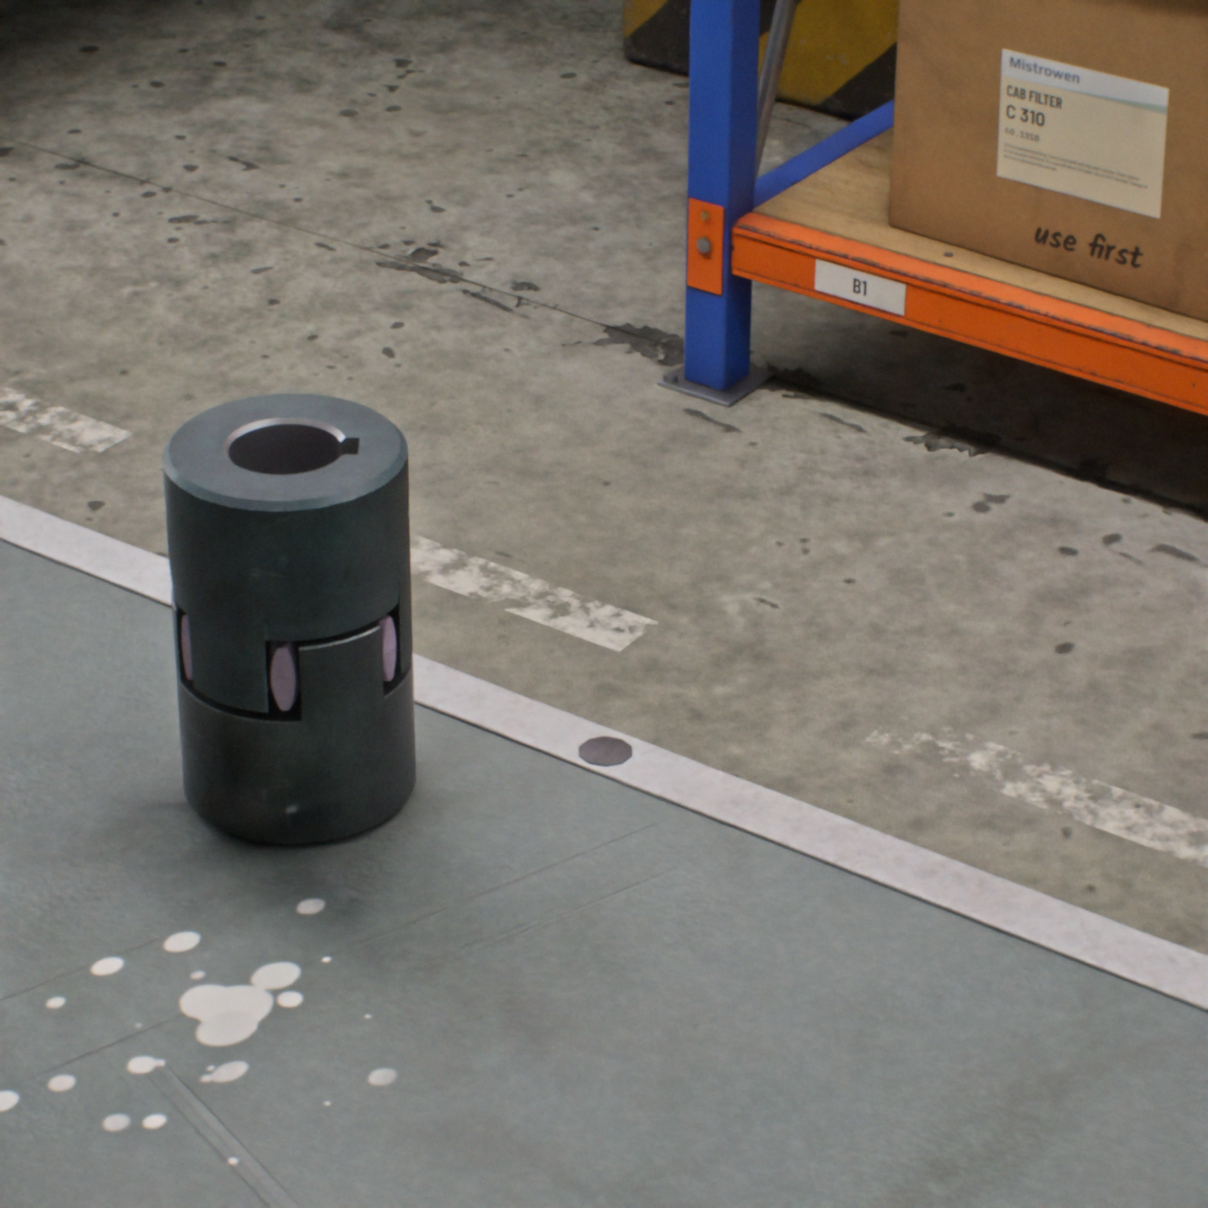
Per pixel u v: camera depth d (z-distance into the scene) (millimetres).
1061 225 2576
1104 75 2499
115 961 558
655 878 581
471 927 569
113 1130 522
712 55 2624
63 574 669
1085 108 2520
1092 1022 547
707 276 2714
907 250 2639
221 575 564
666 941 566
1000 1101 530
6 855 585
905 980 557
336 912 572
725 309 2720
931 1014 549
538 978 556
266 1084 532
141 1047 540
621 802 601
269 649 574
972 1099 530
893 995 553
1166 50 2459
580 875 582
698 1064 537
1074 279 2588
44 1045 540
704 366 2755
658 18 3337
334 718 577
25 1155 516
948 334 2605
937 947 565
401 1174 513
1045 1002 552
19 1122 523
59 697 630
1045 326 2551
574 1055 539
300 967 558
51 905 573
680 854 587
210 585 566
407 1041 542
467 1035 543
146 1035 542
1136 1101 530
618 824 595
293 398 588
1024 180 2579
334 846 589
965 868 583
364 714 580
